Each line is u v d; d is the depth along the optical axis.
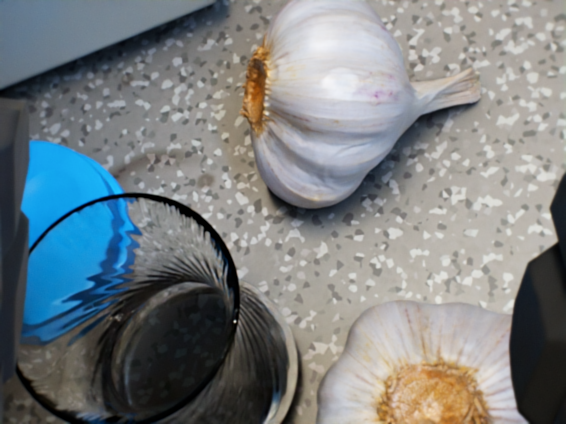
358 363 0.285
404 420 0.276
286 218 0.377
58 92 0.409
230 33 0.403
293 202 0.354
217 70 0.399
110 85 0.406
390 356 0.280
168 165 0.392
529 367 0.073
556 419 0.068
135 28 0.387
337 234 0.372
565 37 0.378
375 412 0.279
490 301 0.356
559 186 0.071
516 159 0.368
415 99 0.349
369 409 0.279
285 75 0.334
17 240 0.069
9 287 0.067
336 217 0.374
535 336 0.072
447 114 0.377
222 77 0.398
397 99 0.337
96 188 0.371
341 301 0.365
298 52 0.333
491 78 0.378
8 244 0.063
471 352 0.279
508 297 0.355
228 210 0.382
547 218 0.360
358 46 0.333
